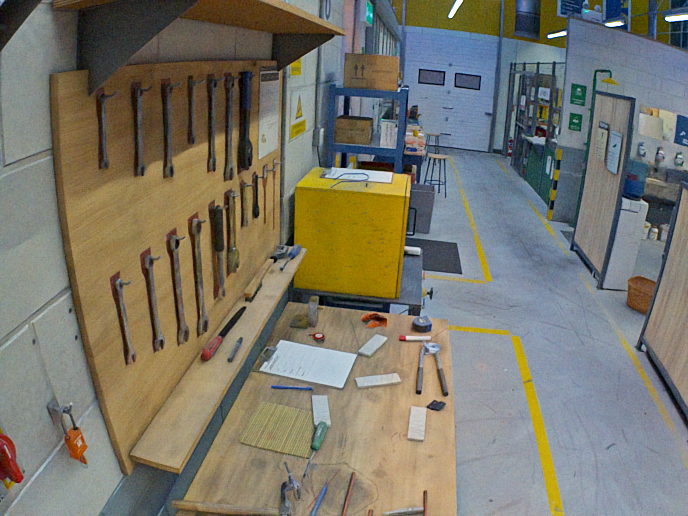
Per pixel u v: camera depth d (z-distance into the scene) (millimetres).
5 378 544
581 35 5496
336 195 2030
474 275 4719
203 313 1220
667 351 2948
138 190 859
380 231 2061
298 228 2114
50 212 631
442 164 9787
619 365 3262
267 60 1568
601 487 2161
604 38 5434
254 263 1665
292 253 1825
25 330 591
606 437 2536
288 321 1988
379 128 5002
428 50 10957
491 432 2650
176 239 1020
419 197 5592
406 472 1251
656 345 3140
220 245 1260
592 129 4914
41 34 522
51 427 650
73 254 677
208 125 1138
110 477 829
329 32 1481
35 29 506
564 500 2112
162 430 953
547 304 4192
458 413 2817
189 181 1080
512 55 10688
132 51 614
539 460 2409
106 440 822
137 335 908
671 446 2374
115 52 618
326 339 1877
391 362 1751
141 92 793
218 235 1248
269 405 1488
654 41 5256
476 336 3658
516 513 2067
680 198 2929
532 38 10394
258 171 1590
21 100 520
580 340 3612
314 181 2128
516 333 3710
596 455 2400
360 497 1163
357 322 2008
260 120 1527
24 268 583
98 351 767
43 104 569
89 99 655
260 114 1518
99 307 765
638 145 5923
